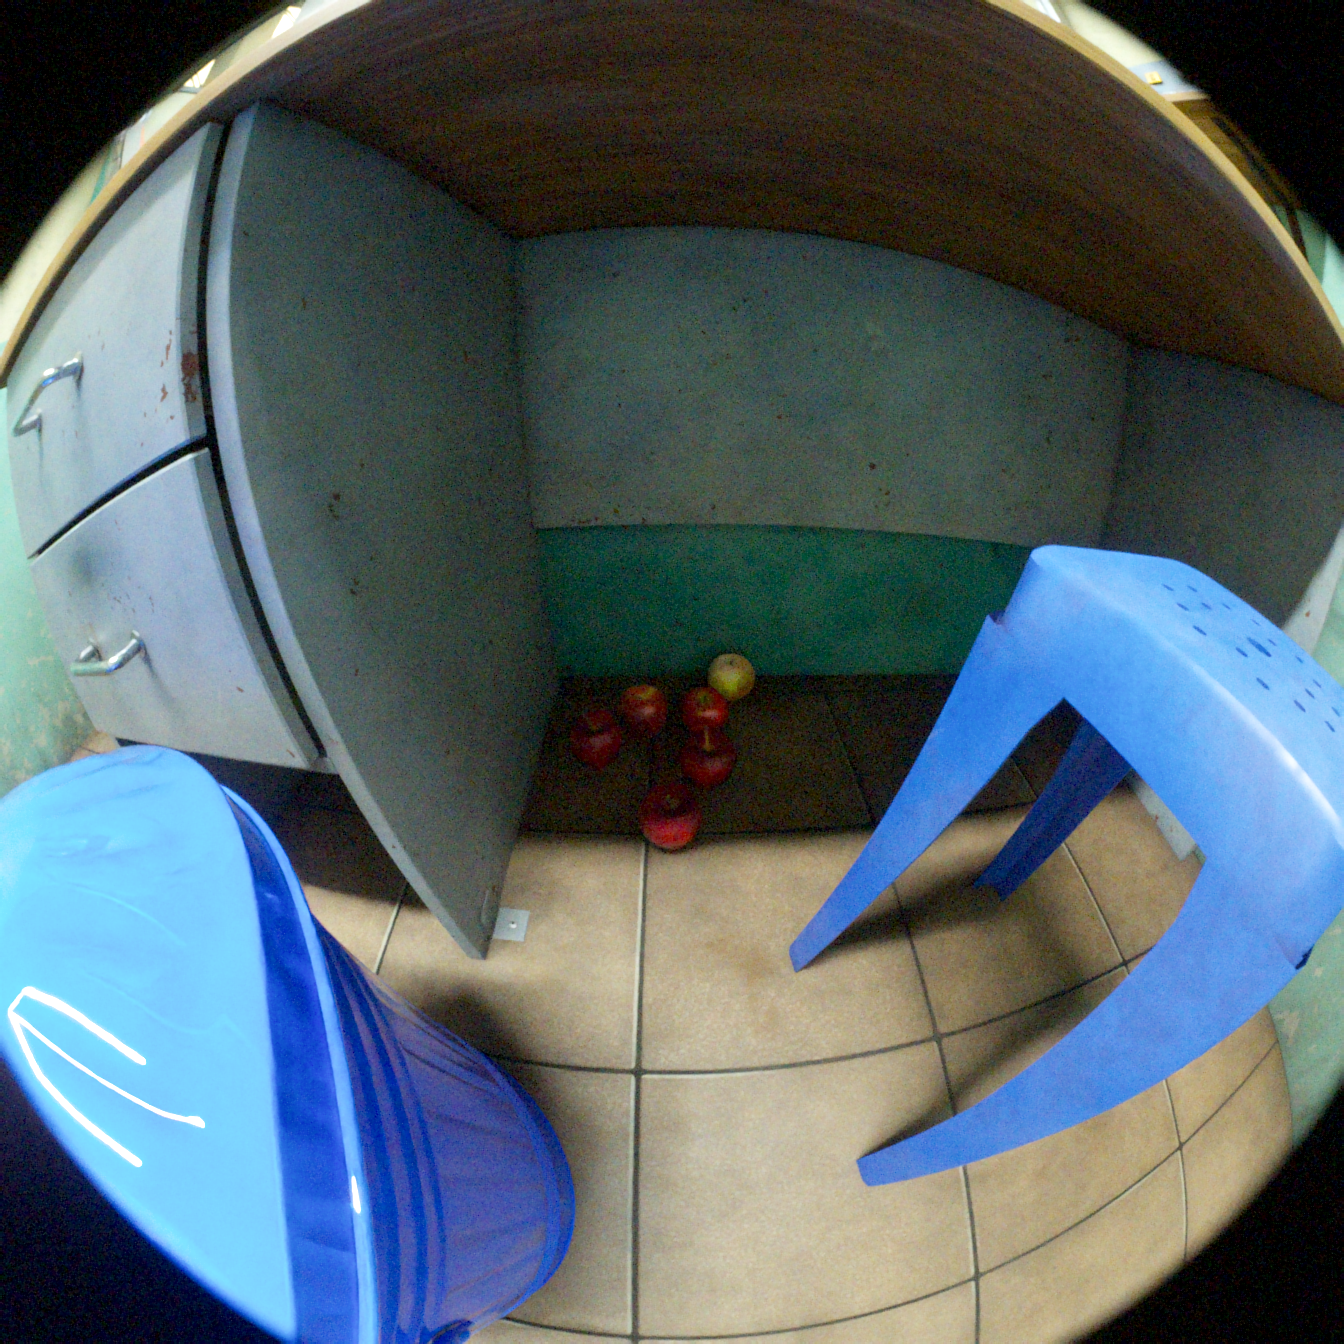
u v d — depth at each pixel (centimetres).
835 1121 29.3
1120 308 32.9
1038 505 64.0
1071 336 46.8
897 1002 39.1
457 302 34.3
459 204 28.3
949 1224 16.9
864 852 32.8
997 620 21.0
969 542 73.3
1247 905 6.1
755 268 47.4
